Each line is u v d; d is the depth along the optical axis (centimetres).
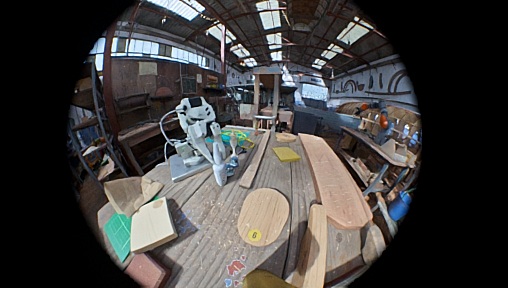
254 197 17.7
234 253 8.6
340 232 7.6
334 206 12.0
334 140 250.0
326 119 264.0
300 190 20.1
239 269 6.1
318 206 11.6
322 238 6.5
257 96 74.1
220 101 291.7
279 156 33.3
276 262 6.8
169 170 25.8
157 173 23.5
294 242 9.4
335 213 10.5
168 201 15.8
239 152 36.5
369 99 273.2
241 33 392.3
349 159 112.3
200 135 17.8
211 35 359.4
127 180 12.5
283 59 844.8
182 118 26.1
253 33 399.9
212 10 140.9
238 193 20.6
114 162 57.8
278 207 15.1
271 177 25.3
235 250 9.1
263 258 7.7
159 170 24.9
